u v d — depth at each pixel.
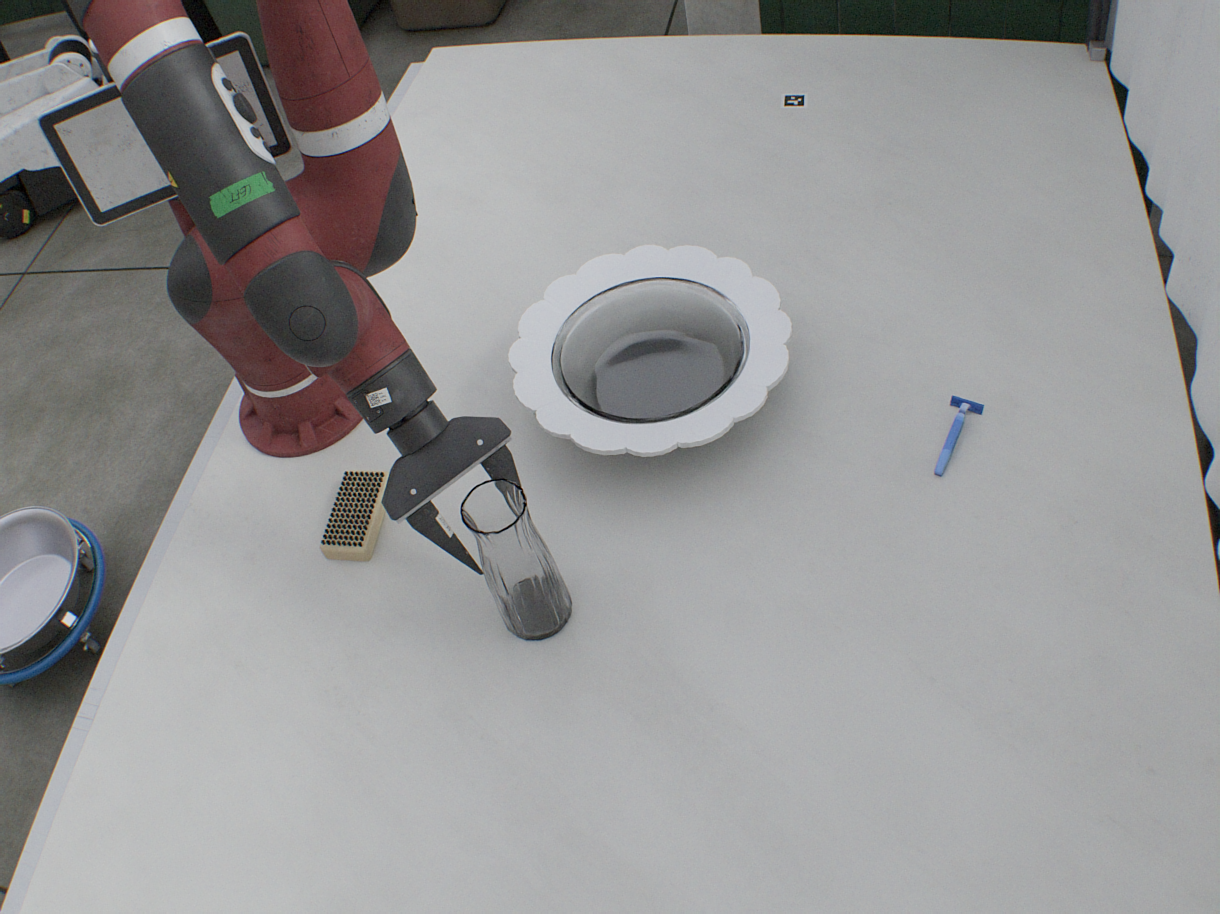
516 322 1.491
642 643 1.143
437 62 2.004
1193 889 0.873
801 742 1.044
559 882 0.983
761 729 1.059
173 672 1.193
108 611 2.178
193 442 2.472
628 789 1.037
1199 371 1.212
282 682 1.167
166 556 1.309
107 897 1.011
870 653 1.096
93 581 2.056
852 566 1.167
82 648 2.122
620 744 1.070
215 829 1.056
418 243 1.639
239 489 1.365
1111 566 1.113
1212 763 0.949
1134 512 1.152
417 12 3.532
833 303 1.429
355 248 1.132
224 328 1.200
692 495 1.260
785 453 1.280
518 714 1.107
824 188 1.588
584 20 3.494
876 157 1.622
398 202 1.136
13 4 4.388
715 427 1.212
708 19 2.174
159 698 1.171
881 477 1.237
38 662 1.945
